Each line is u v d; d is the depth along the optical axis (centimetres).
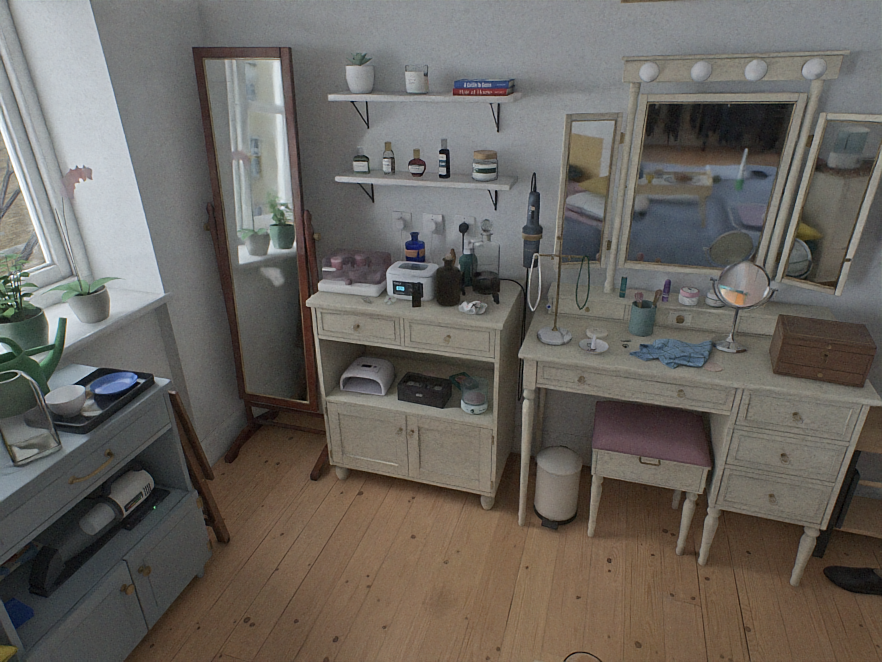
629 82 182.7
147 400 167.3
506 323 205.4
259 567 210.3
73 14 184.6
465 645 182.1
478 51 200.4
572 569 207.3
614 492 241.8
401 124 218.9
